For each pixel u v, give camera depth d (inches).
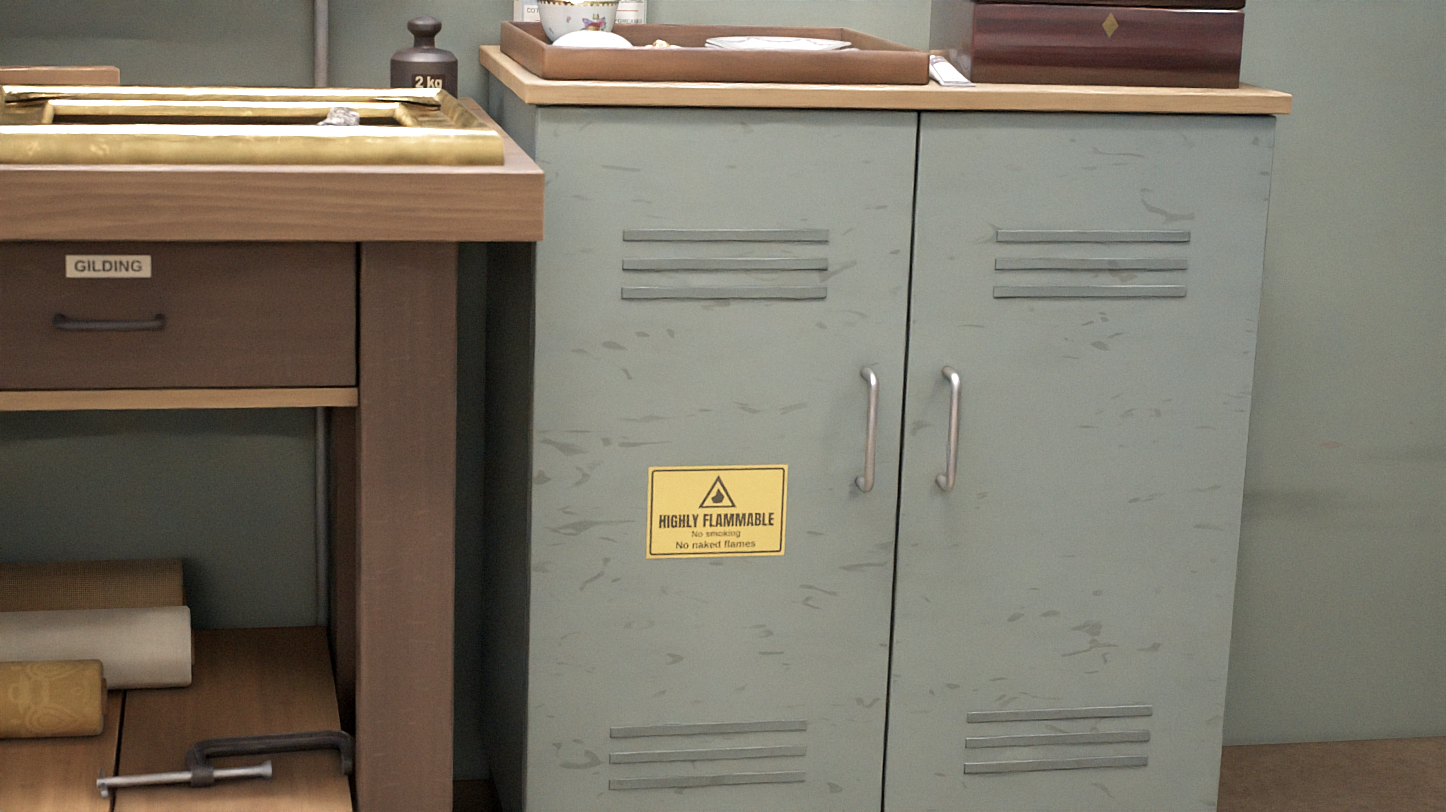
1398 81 120.53
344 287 88.31
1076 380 102.00
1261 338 122.24
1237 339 103.09
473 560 116.40
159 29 107.71
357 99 99.84
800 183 97.54
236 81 108.92
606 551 99.46
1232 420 103.92
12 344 86.33
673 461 99.15
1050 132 99.22
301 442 113.34
